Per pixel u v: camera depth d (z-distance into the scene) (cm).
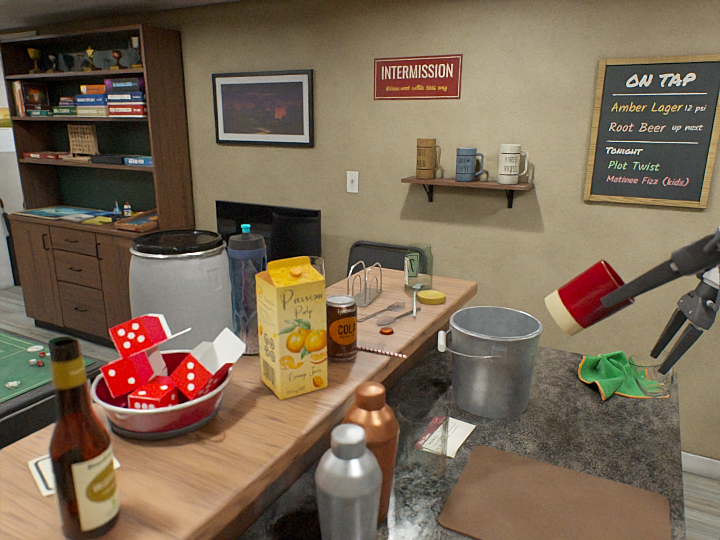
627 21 215.7
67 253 362.4
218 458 75.4
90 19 358.1
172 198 335.9
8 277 500.0
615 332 245.9
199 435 80.8
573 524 84.5
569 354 146.8
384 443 79.5
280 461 76.9
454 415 116.3
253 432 81.7
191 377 82.7
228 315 268.8
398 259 288.1
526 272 258.9
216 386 91.5
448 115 259.0
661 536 82.2
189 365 83.1
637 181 226.5
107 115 331.3
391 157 278.3
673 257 72.3
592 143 230.4
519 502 89.3
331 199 301.5
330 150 294.5
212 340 261.6
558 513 86.8
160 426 78.0
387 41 264.8
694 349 232.0
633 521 85.2
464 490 92.1
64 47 374.2
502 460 100.3
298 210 295.7
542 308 259.3
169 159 329.7
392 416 81.4
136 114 314.5
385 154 279.5
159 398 79.6
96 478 59.2
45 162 371.2
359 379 98.5
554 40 229.8
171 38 319.0
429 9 251.6
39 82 378.4
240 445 78.4
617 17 217.0
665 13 209.2
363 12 267.2
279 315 86.9
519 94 241.5
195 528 63.0
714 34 203.6
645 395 124.8
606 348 249.4
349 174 291.8
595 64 224.6
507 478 95.2
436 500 90.3
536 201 248.9
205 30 315.5
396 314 131.4
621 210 232.8
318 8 278.2
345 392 93.8
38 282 386.7
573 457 102.0
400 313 132.0
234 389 94.6
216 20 310.2
